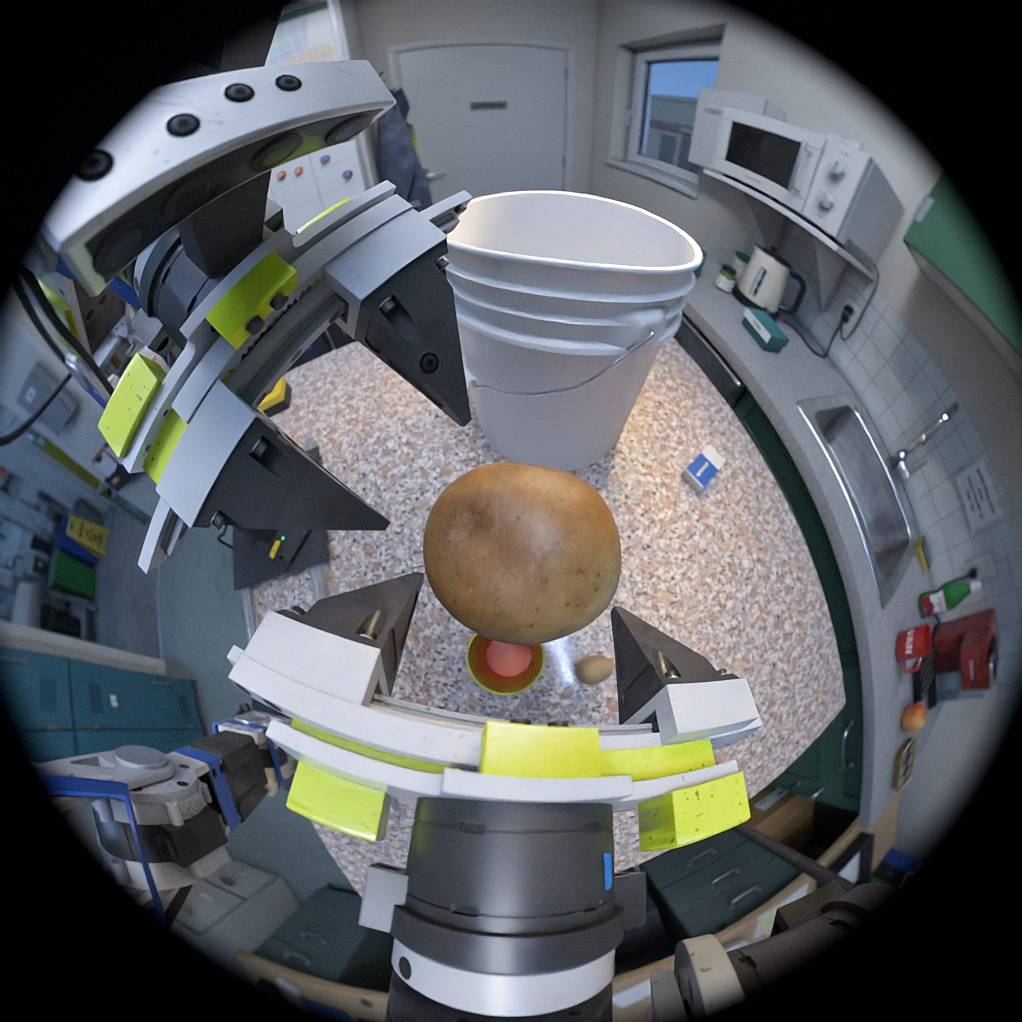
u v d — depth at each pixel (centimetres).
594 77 55.7
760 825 53.4
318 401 63.8
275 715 29.4
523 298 25.3
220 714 97.8
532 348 29.4
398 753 6.6
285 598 46.5
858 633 35.1
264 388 8.7
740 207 65.0
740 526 50.0
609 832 5.0
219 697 102.1
